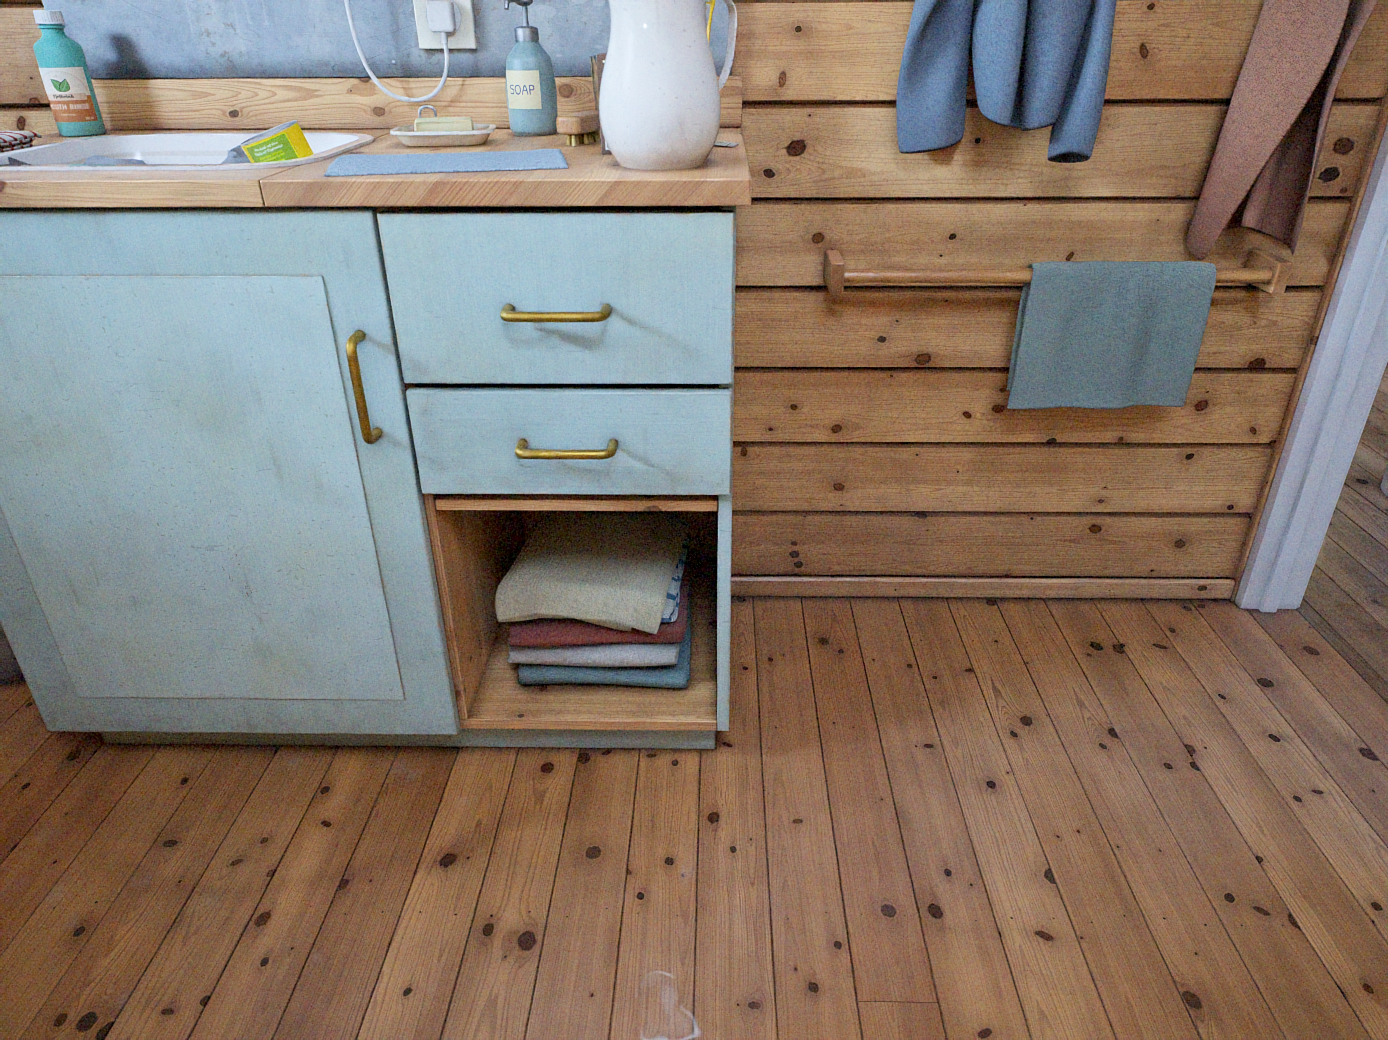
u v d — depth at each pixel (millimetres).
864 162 1463
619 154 1041
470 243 1028
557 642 1372
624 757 1445
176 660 1306
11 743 1480
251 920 1187
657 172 1020
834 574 1823
